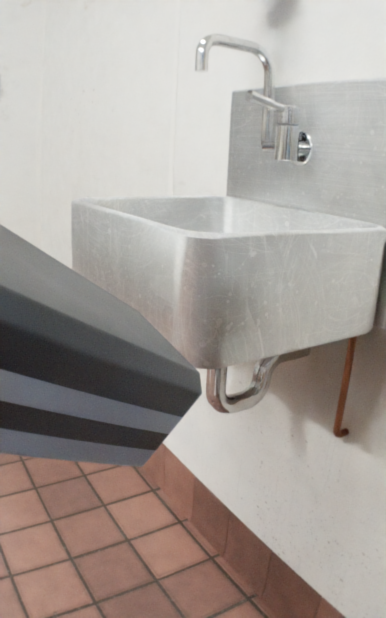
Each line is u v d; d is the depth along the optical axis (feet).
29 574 3.417
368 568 2.458
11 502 4.213
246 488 3.412
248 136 2.641
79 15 5.107
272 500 3.163
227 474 3.608
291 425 2.918
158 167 3.924
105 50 4.572
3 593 3.196
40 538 3.817
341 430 2.491
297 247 1.623
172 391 0.194
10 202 6.916
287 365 2.889
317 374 2.680
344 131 2.070
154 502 4.391
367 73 2.100
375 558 2.411
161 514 4.236
